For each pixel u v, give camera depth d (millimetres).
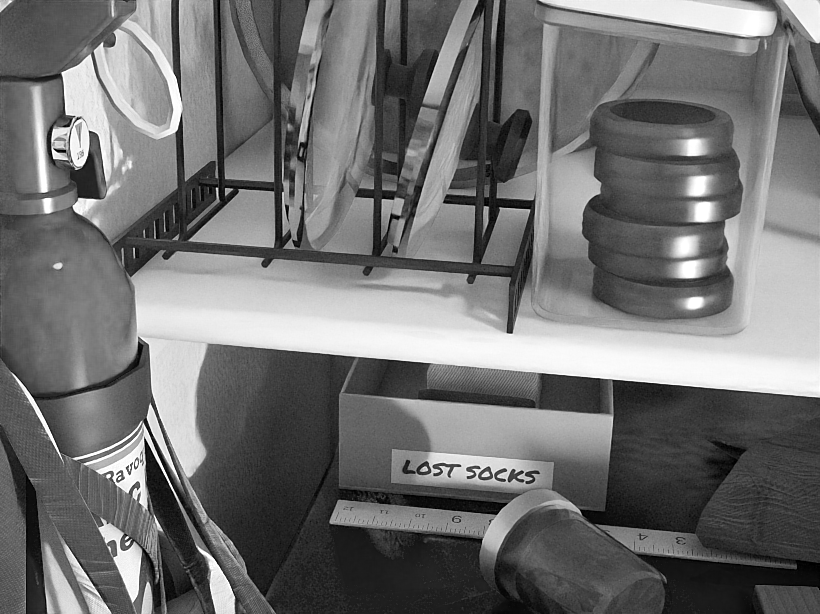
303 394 1288
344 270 728
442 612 791
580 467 900
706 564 848
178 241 695
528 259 735
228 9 941
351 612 789
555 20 605
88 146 526
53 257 513
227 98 957
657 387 1109
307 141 625
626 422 1044
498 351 643
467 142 698
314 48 607
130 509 556
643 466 974
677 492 938
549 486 908
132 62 765
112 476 548
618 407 1070
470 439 904
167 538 617
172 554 675
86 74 701
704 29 596
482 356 645
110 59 732
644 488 942
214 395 987
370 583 819
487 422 897
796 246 788
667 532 880
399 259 676
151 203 817
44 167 512
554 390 1091
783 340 646
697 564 848
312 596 804
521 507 776
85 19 485
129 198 779
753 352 631
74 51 491
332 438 1435
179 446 913
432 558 848
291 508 1276
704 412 1065
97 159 568
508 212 840
